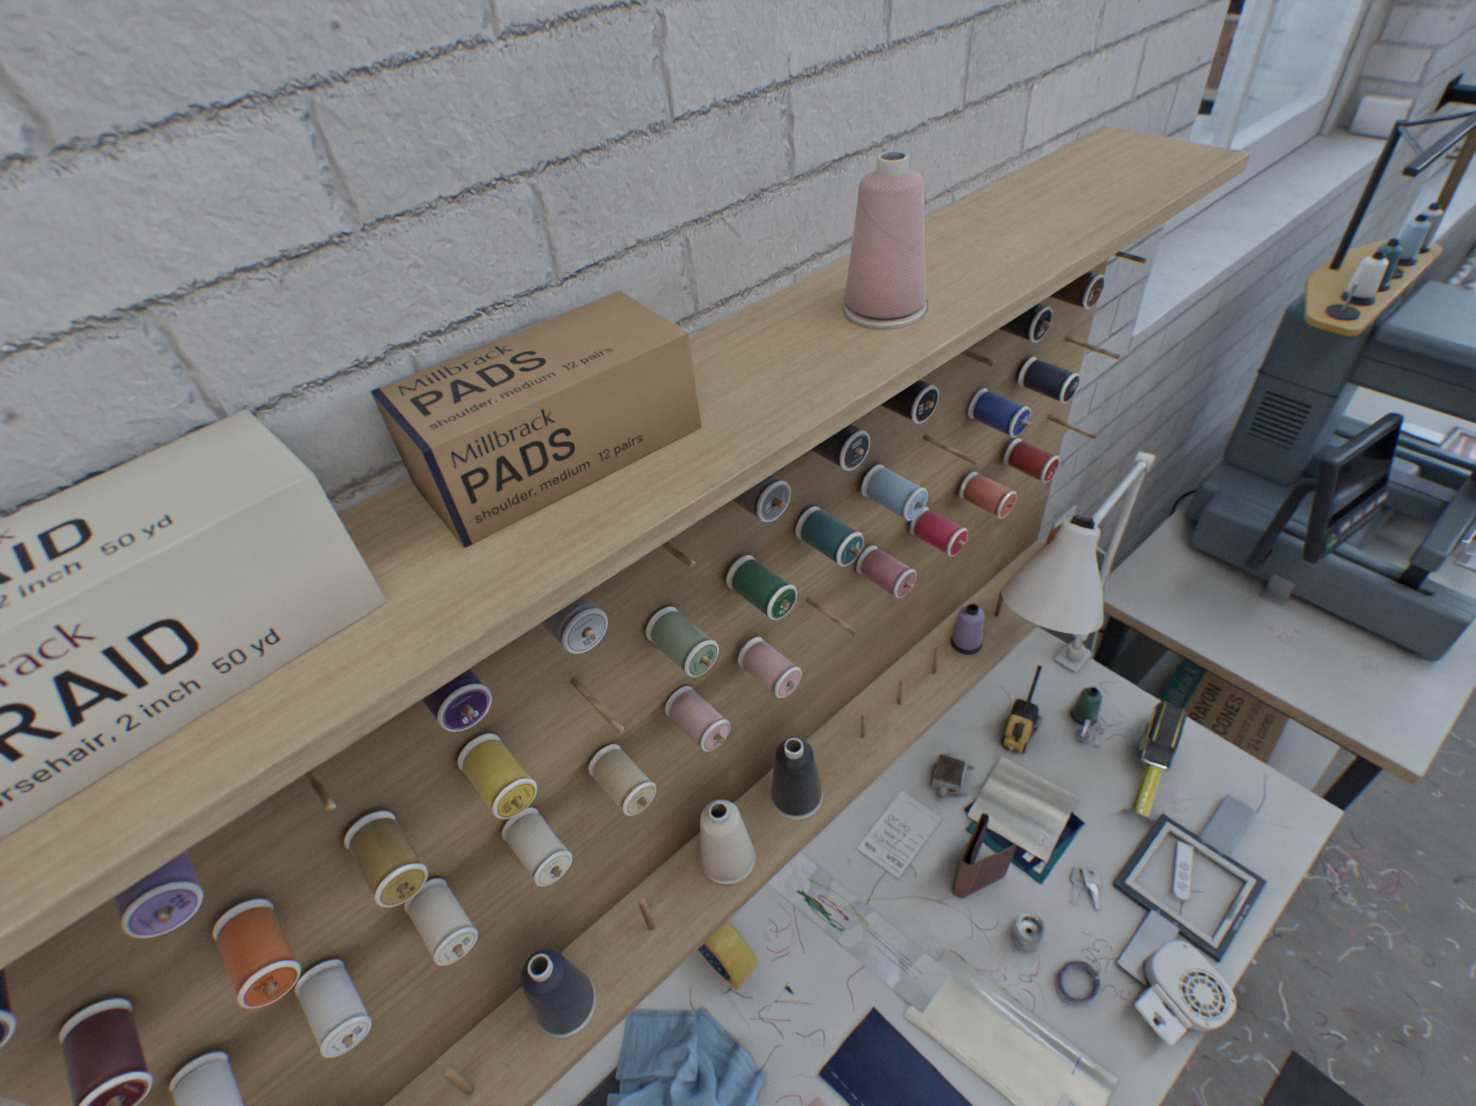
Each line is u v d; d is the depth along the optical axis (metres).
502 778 0.572
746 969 1.044
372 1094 0.748
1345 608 1.449
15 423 0.365
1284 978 1.752
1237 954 1.073
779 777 0.907
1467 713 2.173
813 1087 1.004
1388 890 1.865
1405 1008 1.693
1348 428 1.689
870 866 1.200
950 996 1.062
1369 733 1.310
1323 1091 1.598
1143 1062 0.994
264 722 0.378
